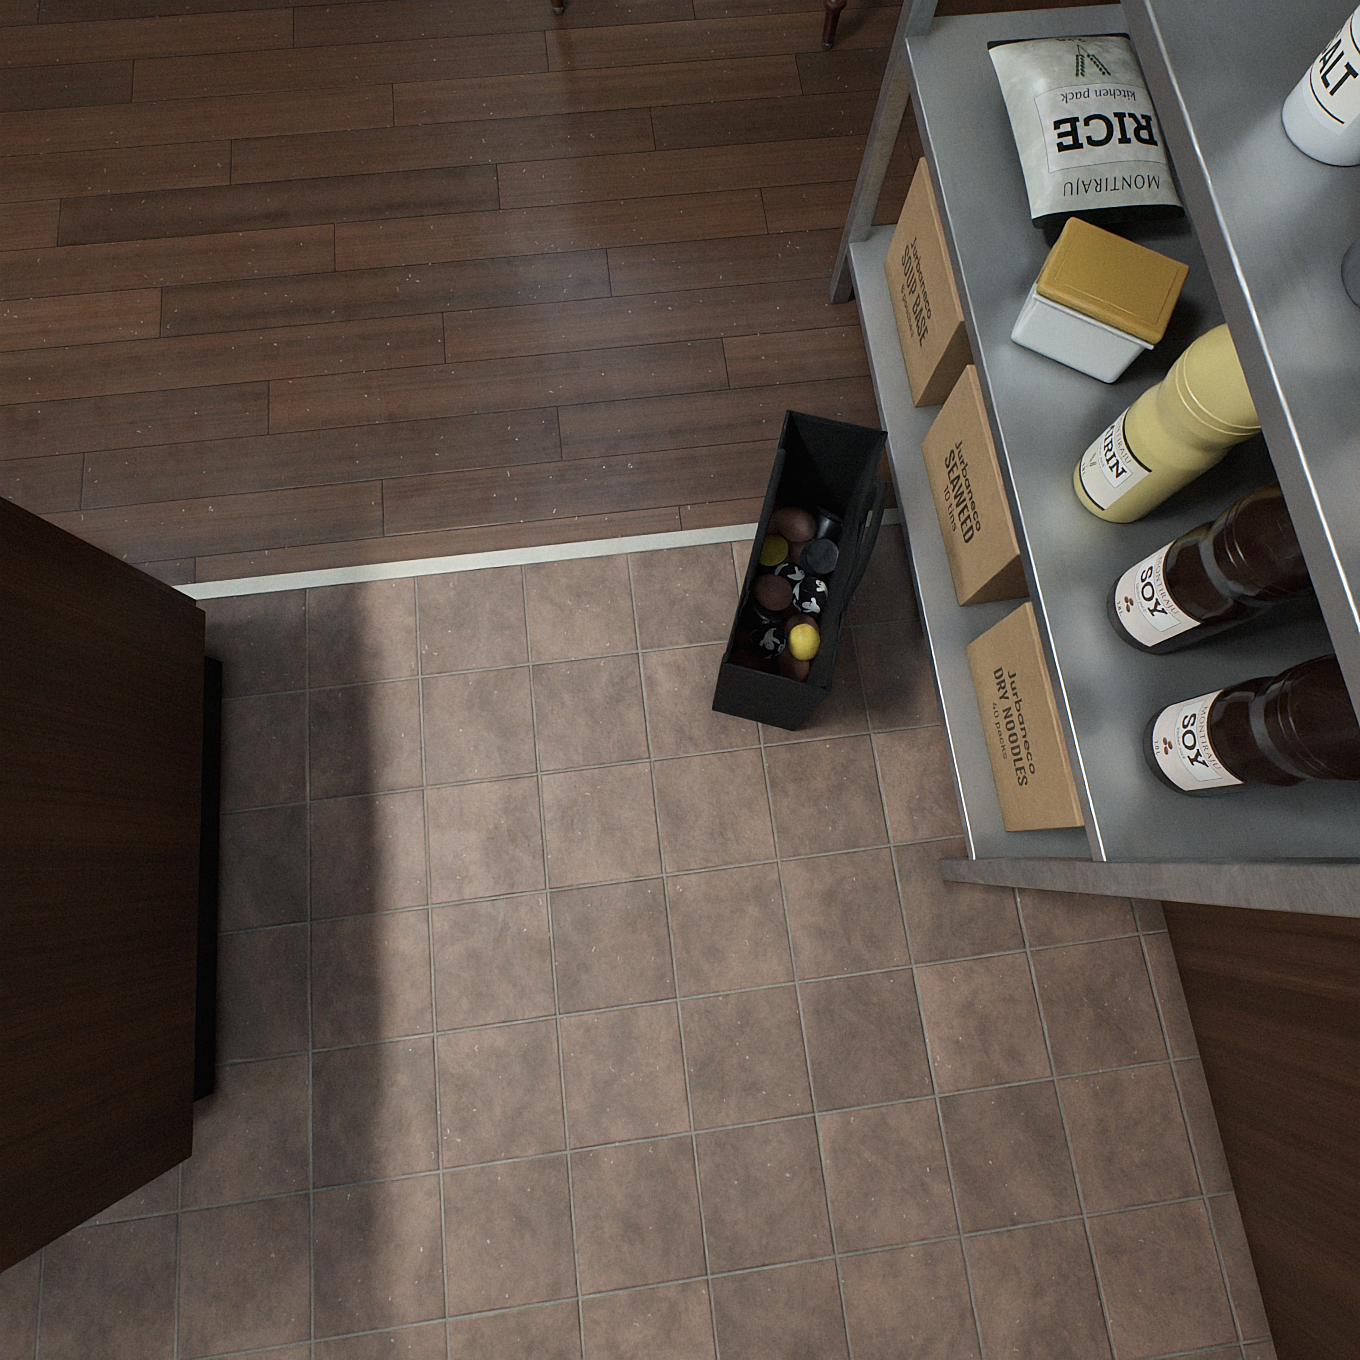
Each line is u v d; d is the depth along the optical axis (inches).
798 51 67.04
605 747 52.21
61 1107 34.13
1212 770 28.44
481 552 55.30
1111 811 31.61
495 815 50.95
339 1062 47.20
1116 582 33.33
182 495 55.73
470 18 66.94
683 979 48.85
